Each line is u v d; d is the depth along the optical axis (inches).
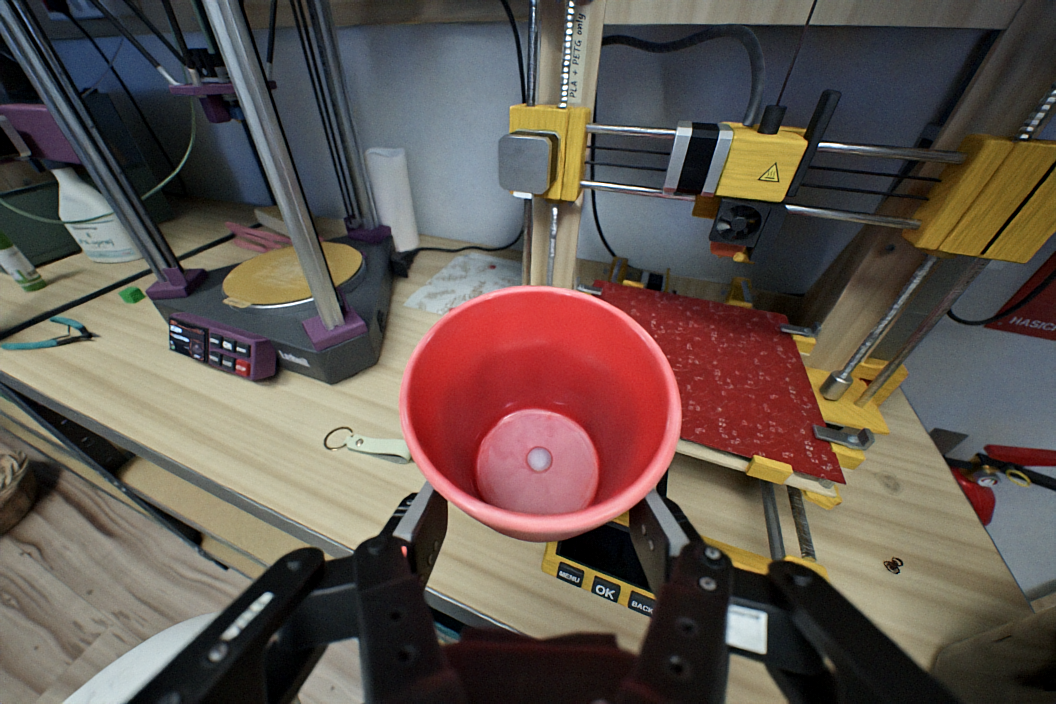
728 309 16.21
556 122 11.84
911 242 10.42
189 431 15.64
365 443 14.92
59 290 24.83
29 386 17.75
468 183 28.96
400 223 28.27
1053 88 7.95
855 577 11.31
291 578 3.36
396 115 27.86
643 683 2.19
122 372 18.48
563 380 8.23
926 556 11.76
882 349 14.72
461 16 21.54
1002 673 7.69
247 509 14.24
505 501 7.68
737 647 3.30
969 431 25.66
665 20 11.16
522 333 7.57
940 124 13.11
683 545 3.75
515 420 8.93
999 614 10.46
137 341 20.45
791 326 14.77
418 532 4.16
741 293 20.58
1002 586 11.03
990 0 8.67
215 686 2.42
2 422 44.99
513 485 7.88
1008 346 21.90
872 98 18.12
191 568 36.91
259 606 3.04
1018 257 9.52
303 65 28.22
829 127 19.36
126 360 19.19
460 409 7.57
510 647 2.70
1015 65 9.10
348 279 19.91
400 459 14.57
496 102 24.77
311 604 3.43
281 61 28.68
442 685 2.11
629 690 2.06
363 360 17.79
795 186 9.42
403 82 26.24
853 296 13.61
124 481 26.59
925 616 10.47
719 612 2.69
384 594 2.92
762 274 24.87
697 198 11.51
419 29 23.87
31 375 18.27
